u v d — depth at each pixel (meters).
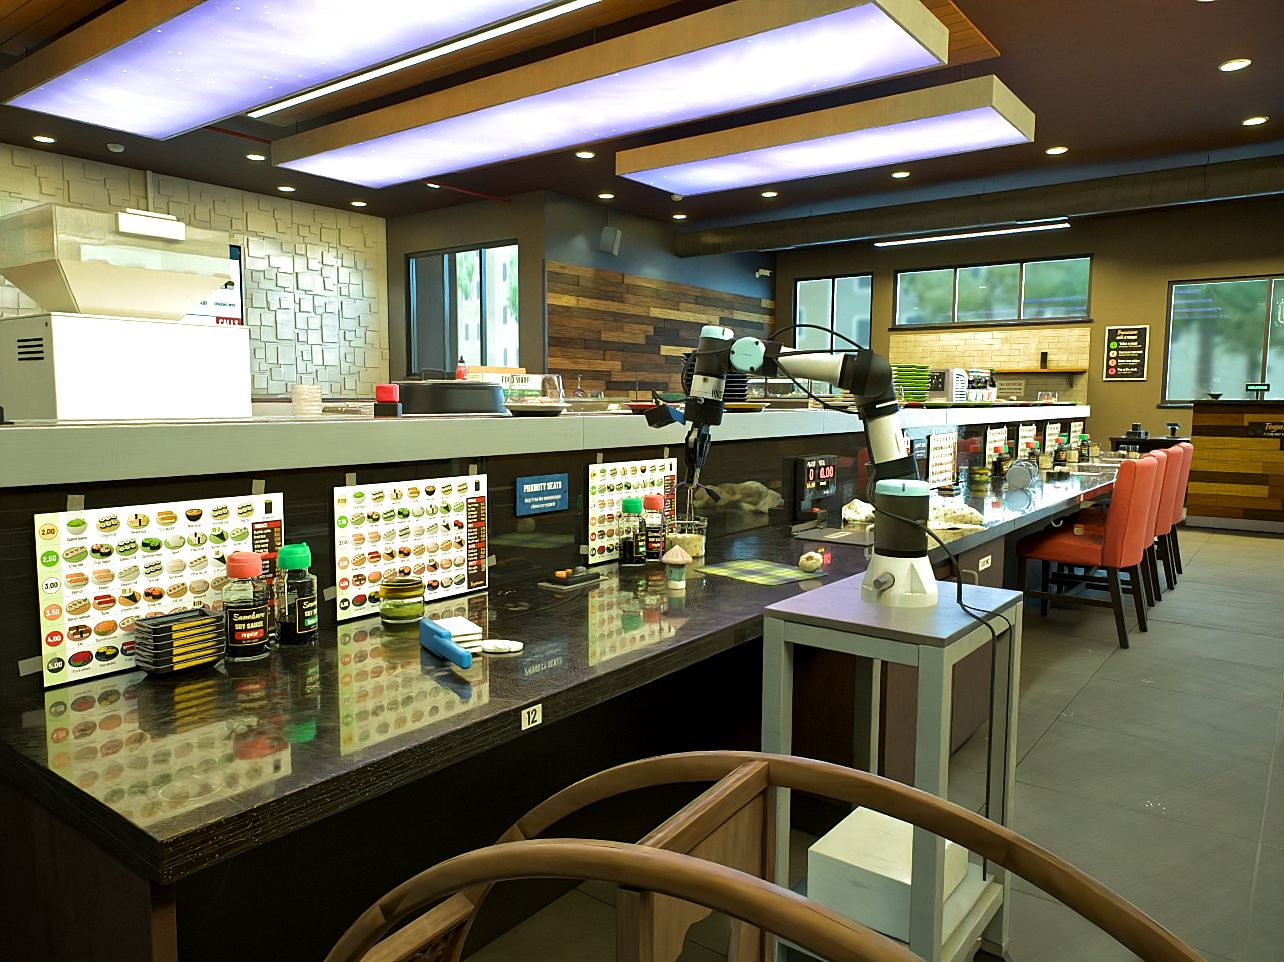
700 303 10.428
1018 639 1.618
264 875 1.399
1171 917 1.912
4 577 1.095
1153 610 4.687
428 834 1.660
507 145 5.775
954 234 9.573
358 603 1.491
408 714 1.047
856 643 1.396
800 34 3.990
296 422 1.378
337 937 1.515
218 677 1.180
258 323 8.587
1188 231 8.991
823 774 0.594
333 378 9.273
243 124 6.354
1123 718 3.099
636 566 1.967
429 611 1.546
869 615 1.440
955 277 10.445
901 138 5.574
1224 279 8.877
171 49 4.217
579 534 1.945
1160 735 2.946
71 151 7.106
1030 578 5.113
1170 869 2.107
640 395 9.622
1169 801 2.462
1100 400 9.577
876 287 10.980
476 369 5.338
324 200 8.806
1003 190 8.221
